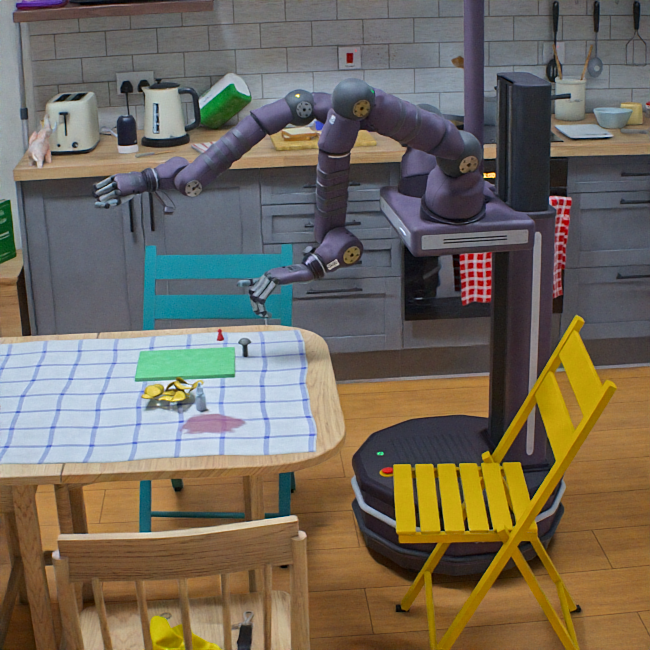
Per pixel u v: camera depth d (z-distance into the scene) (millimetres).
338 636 3075
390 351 4611
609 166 4359
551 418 2745
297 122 3198
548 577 3298
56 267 4357
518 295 3186
